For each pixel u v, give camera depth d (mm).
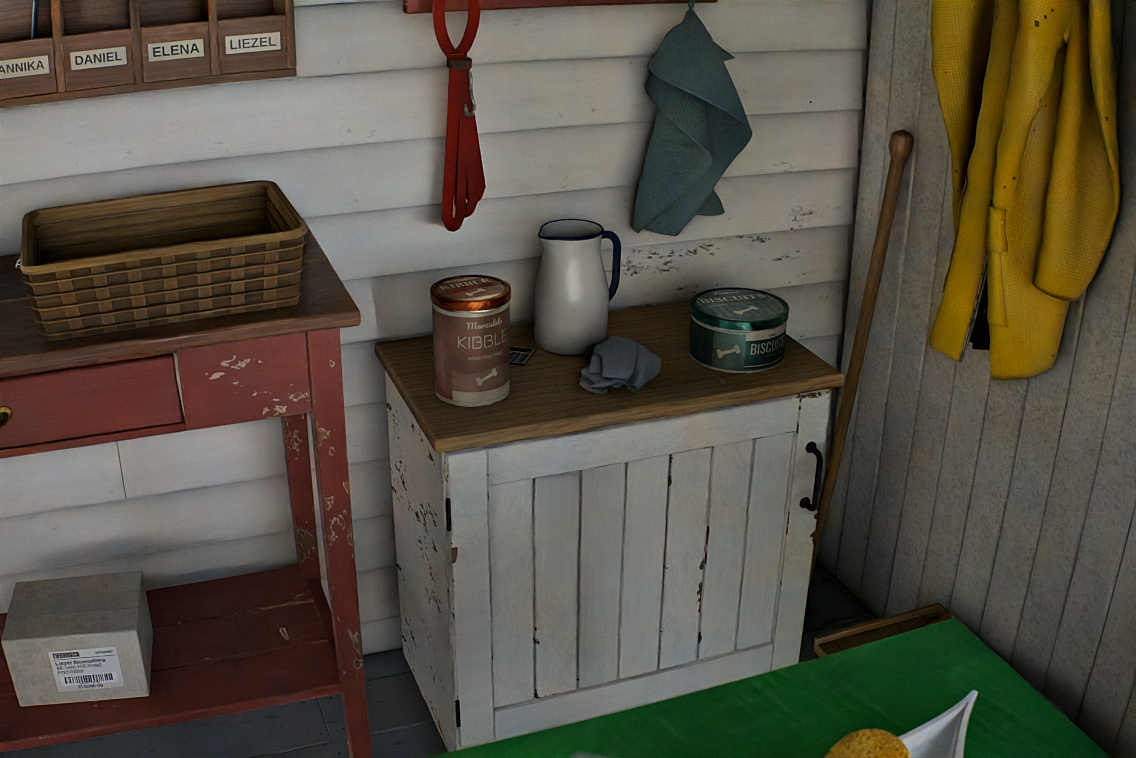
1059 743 961
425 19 1813
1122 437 1657
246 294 1469
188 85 1580
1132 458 1642
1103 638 1736
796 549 1993
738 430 1851
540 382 1836
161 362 1446
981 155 1679
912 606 2221
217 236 1653
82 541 1924
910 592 2223
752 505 1929
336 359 1526
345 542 1635
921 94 1985
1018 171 1605
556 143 1974
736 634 2031
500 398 1771
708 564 1943
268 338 1487
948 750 912
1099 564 1731
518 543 1790
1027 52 1534
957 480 2047
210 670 1760
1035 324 1697
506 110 1915
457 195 1865
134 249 1610
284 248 1452
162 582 2008
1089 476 1733
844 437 2214
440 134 1885
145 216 1604
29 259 1362
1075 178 1590
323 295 1536
